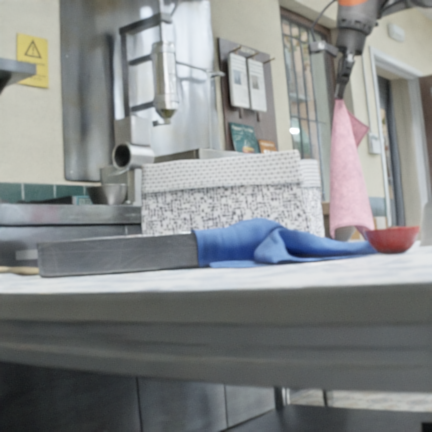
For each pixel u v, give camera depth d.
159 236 0.804
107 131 2.714
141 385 1.867
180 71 3.125
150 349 0.417
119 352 0.434
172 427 1.947
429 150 5.706
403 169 5.939
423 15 6.163
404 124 5.932
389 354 0.320
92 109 2.658
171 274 0.666
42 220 1.630
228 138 3.357
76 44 2.617
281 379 0.348
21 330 0.488
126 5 2.870
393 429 1.699
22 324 0.487
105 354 0.432
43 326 0.471
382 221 4.797
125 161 2.021
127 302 0.404
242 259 0.801
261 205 1.289
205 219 1.314
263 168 1.298
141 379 1.869
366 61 4.891
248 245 0.798
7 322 0.499
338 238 1.812
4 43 2.343
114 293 0.412
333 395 2.853
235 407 2.200
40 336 0.476
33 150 2.414
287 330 0.347
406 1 1.587
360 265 0.519
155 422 1.893
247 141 3.448
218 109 3.348
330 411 1.970
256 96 3.504
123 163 2.009
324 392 2.846
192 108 3.170
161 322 0.387
